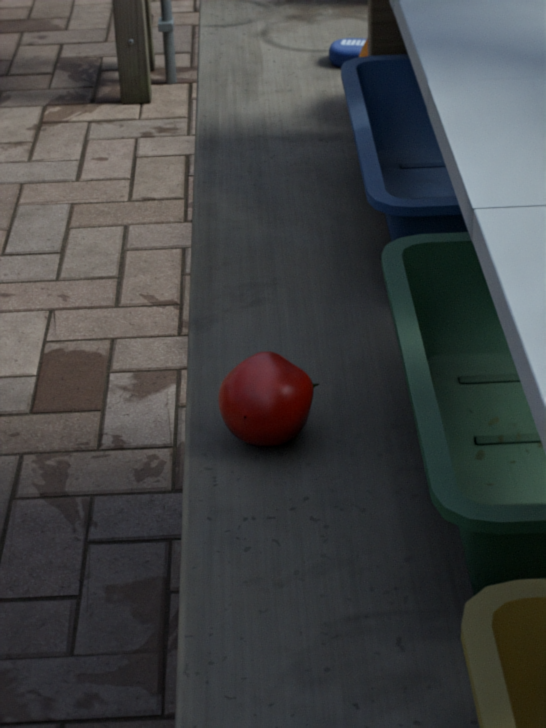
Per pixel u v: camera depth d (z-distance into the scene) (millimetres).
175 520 1972
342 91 1006
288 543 575
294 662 517
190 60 3589
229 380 619
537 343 402
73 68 3559
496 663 425
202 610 542
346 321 727
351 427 645
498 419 640
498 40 622
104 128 3213
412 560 563
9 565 1900
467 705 495
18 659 1751
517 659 456
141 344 2385
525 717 463
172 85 3429
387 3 881
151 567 1888
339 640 526
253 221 831
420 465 618
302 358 698
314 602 544
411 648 521
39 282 2589
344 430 643
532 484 600
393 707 496
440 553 566
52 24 3865
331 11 1161
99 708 1669
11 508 2015
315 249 797
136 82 3303
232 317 735
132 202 2869
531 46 614
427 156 895
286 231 818
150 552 1914
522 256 448
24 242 2728
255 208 846
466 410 650
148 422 2182
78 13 3939
